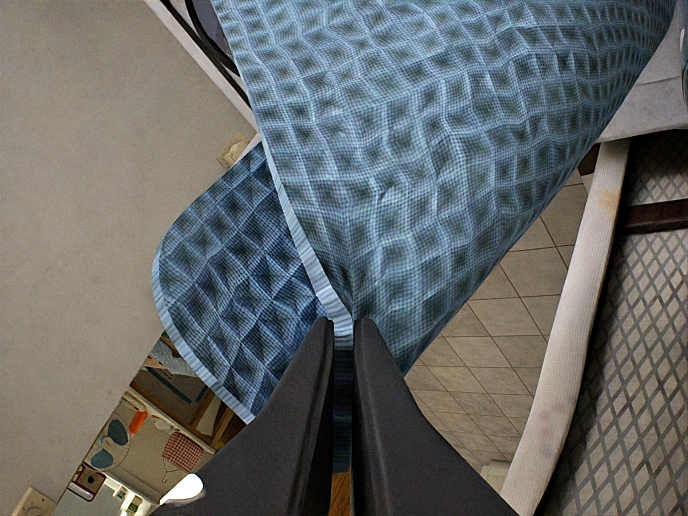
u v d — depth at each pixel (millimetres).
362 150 106
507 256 2065
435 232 103
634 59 150
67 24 1321
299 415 64
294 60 116
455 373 2917
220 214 110
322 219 97
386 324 98
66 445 1242
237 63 117
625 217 411
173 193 1522
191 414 3374
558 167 119
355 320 90
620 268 394
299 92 111
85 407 1289
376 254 100
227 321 98
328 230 97
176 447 2954
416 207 103
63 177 1302
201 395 3402
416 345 99
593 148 667
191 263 100
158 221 1483
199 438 3036
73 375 1278
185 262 99
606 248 371
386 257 100
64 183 1304
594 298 347
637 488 273
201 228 105
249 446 58
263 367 98
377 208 102
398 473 54
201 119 1604
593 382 341
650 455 281
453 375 2943
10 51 1212
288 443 59
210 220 108
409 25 120
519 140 112
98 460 2659
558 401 303
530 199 113
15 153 1217
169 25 505
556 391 306
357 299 97
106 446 2690
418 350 101
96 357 1325
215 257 104
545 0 126
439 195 105
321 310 113
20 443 1162
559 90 120
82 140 1343
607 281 391
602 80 131
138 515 3086
